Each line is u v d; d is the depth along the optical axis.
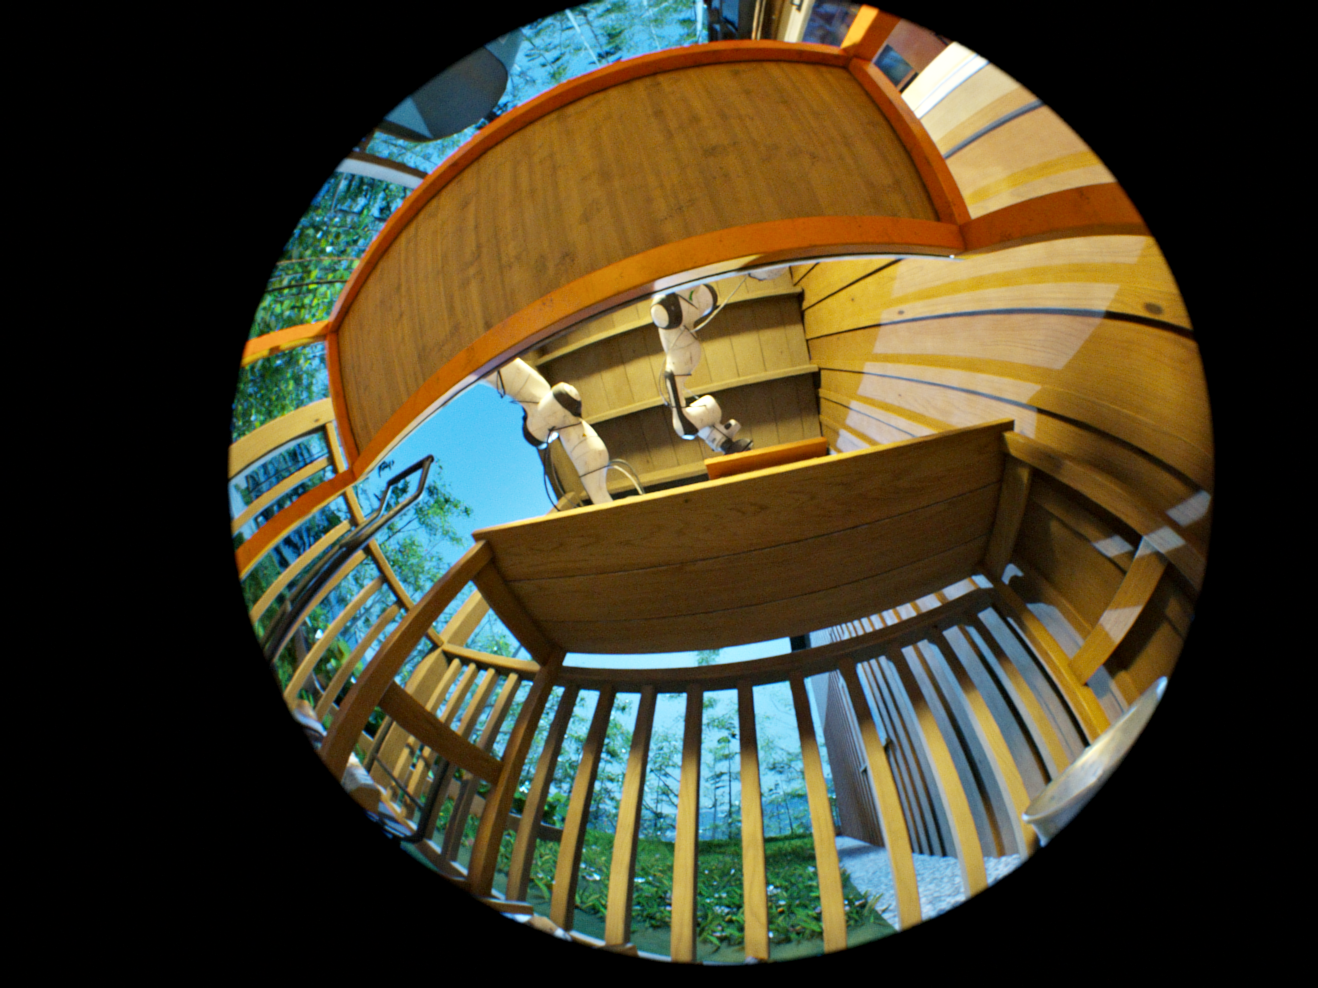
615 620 0.589
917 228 0.182
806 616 0.578
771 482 0.460
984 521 0.500
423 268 0.196
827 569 0.528
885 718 1.315
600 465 0.829
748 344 1.870
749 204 0.210
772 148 0.178
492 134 0.105
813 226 0.193
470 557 0.447
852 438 1.496
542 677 0.533
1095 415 0.198
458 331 0.244
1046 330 0.267
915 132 0.119
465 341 0.250
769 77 0.115
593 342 1.703
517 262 0.221
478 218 0.185
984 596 0.507
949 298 0.504
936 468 0.452
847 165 0.181
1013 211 0.092
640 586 0.542
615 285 0.214
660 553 0.511
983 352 0.473
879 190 0.191
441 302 0.224
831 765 3.521
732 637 0.601
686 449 2.145
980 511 0.490
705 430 1.075
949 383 0.627
